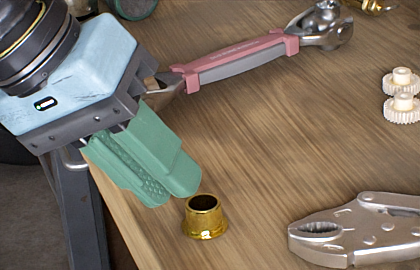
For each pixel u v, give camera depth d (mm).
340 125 838
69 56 620
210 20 1035
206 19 1038
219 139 831
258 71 931
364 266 677
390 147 803
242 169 790
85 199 1338
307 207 740
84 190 1331
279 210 739
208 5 1068
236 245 707
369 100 871
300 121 848
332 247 674
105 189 824
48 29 611
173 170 682
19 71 617
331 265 671
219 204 715
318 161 793
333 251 669
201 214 708
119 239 1632
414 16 1011
